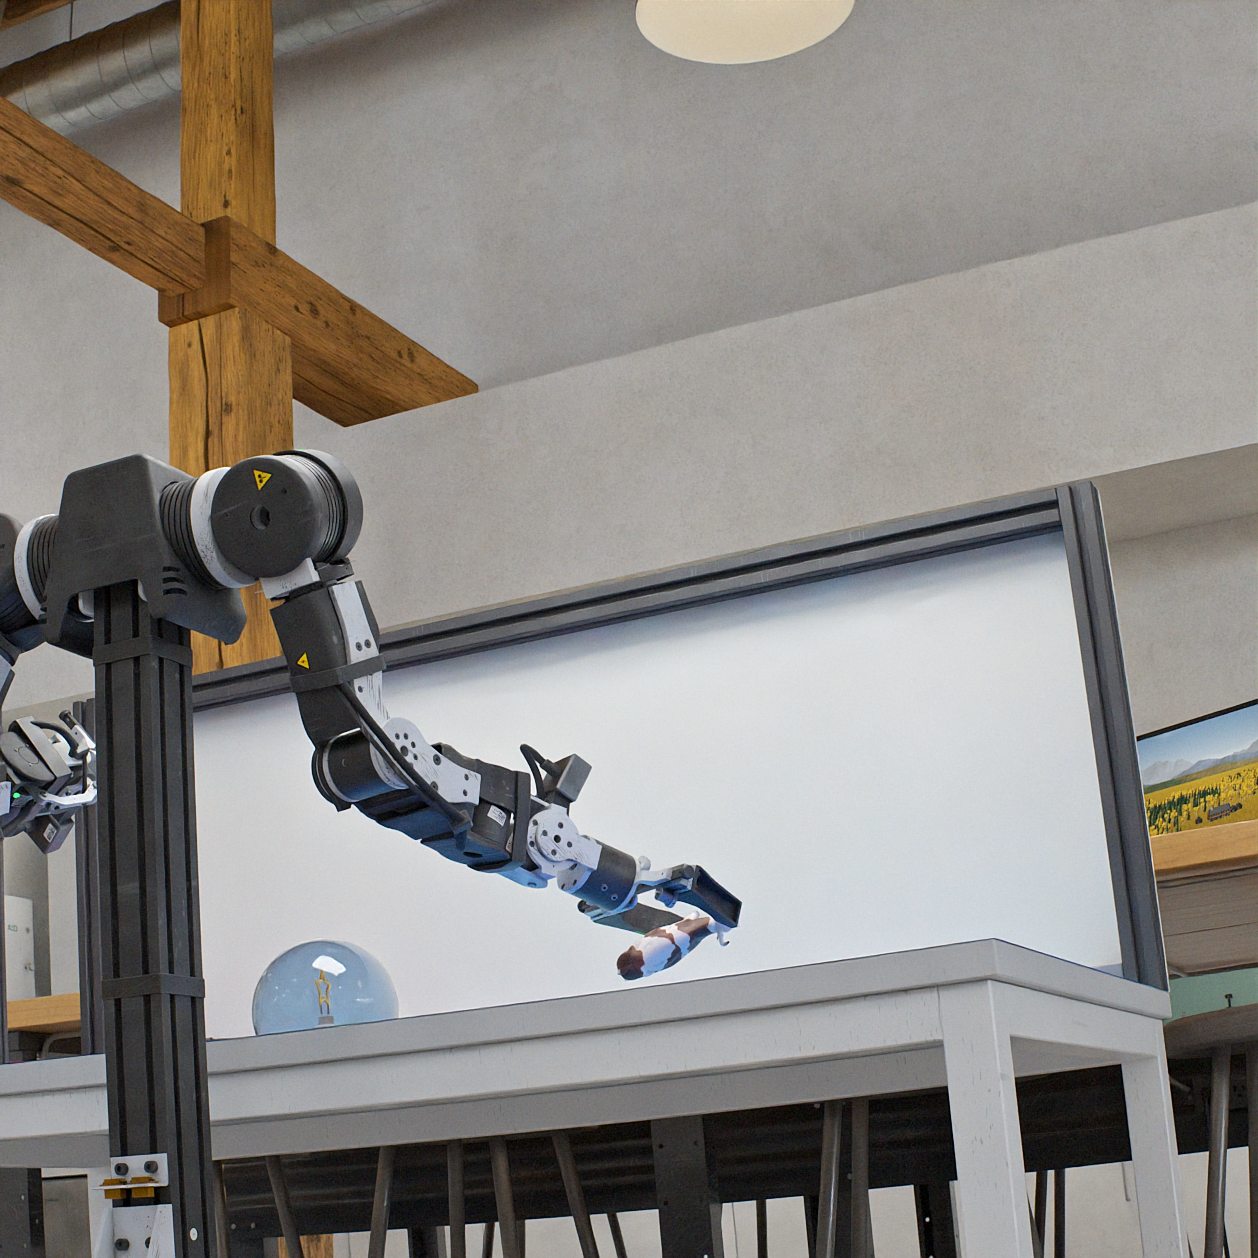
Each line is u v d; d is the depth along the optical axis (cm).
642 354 641.3
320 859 265.5
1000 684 233.0
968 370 596.7
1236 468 577.8
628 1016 163.8
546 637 257.8
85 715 282.6
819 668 242.5
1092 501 228.7
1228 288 570.1
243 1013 265.6
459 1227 294.2
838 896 235.8
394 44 823.1
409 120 811.4
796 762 241.3
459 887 256.2
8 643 180.3
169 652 174.7
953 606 237.2
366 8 749.9
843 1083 225.6
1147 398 573.3
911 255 711.2
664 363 637.5
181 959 168.5
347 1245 621.7
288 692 272.5
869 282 715.5
